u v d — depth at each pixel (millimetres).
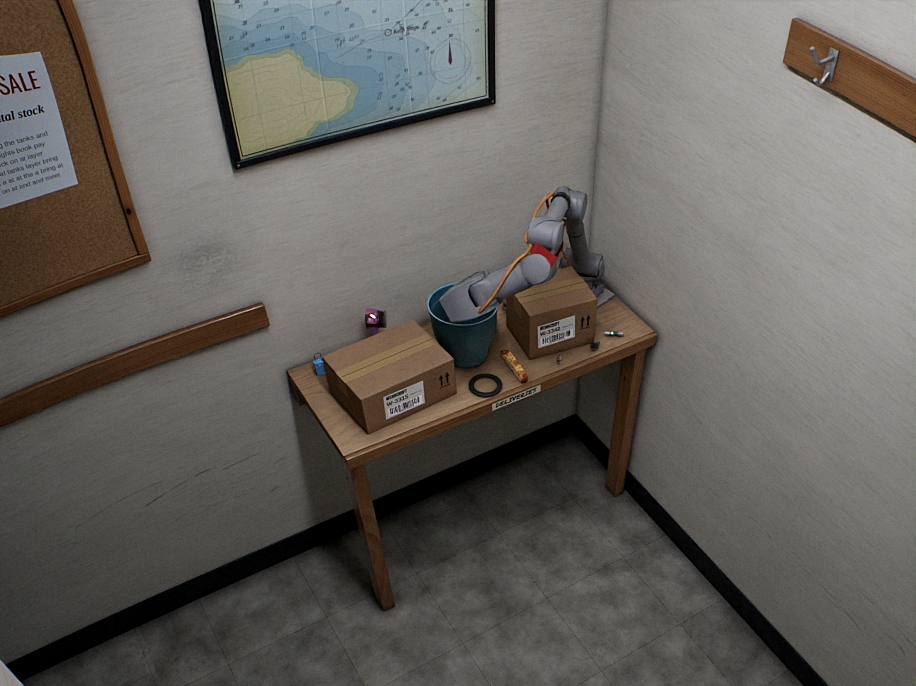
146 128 1518
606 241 2366
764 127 1693
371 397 1919
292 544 2590
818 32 1454
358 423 2011
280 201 1804
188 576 2427
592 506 2847
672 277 2172
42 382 1733
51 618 2208
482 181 2081
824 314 1772
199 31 1447
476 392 2108
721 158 1838
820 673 2358
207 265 1805
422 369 1984
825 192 1632
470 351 2110
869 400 1765
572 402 2945
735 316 2021
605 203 2292
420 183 1981
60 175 1460
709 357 2178
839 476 1944
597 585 2635
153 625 2440
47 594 2145
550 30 1894
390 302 2173
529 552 2702
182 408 2021
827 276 1720
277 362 2095
